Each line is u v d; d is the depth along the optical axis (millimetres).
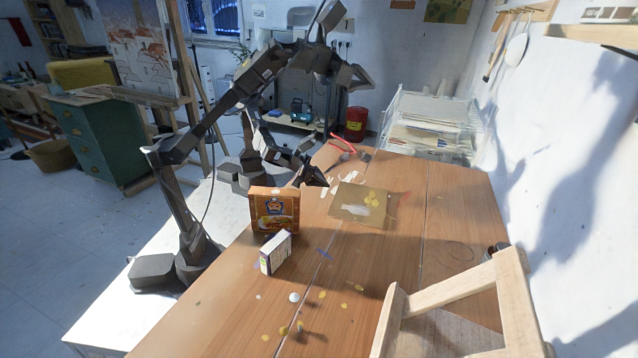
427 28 2540
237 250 643
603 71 528
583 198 489
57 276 1431
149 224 1803
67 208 1903
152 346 453
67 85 2220
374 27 2716
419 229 739
